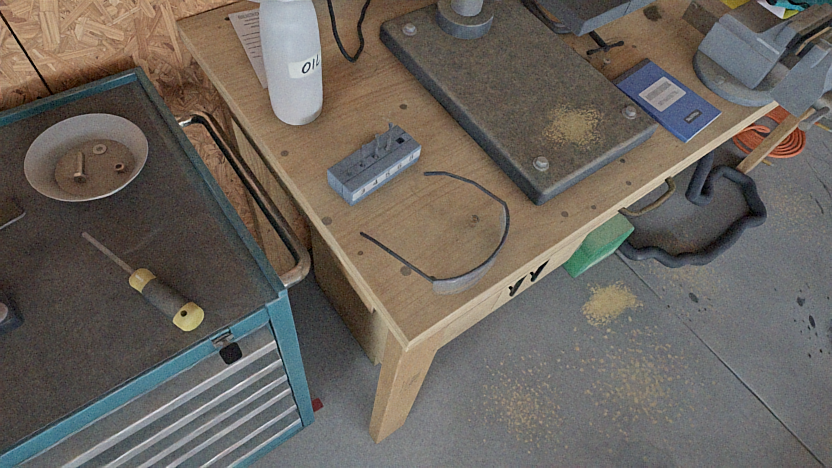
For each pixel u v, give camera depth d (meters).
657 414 1.514
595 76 0.813
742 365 1.624
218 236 0.687
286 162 0.707
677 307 1.701
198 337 0.617
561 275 1.713
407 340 0.601
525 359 1.553
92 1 0.731
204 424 0.751
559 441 1.444
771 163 2.061
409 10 0.898
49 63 0.758
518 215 0.706
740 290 1.762
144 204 0.699
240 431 0.926
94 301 0.625
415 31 0.816
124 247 0.664
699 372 1.595
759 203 1.914
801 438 1.528
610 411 1.503
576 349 1.587
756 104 0.868
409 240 0.667
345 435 1.389
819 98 0.812
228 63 0.787
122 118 0.726
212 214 0.703
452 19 0.805
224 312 0.636
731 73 0.876
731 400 1.562
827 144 2.174
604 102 0.786
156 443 0.732
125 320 0.618
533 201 0.711
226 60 0.789
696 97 0.856
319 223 0.677
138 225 0.682
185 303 0.605
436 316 0.618
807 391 1.604
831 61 0.757
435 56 0.795
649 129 0.770
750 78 0.856
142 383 0.602
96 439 0.594
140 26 0.797
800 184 2.041
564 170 0.709
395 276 0.639
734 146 2.107
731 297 1.744
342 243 0.654
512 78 0.790
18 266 0.636
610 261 1.762
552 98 0.778
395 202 0.694
